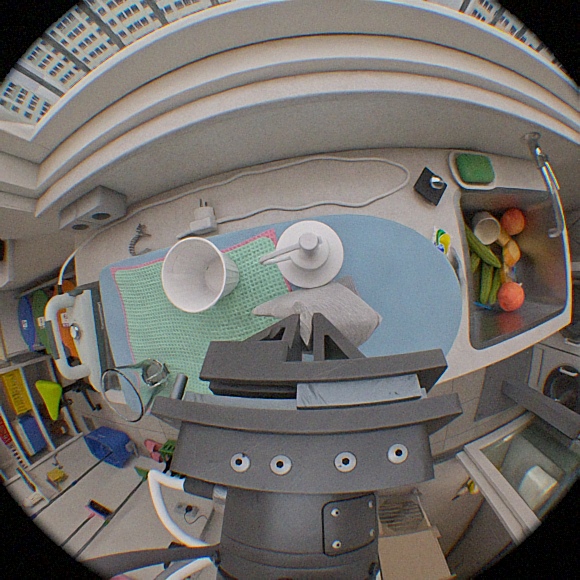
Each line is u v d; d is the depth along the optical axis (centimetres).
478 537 78.3
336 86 19.9
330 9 13.0
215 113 21.4
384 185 35.9
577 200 53.6
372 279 29.4
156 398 6.7
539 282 41.4
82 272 43.0
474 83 17.2
